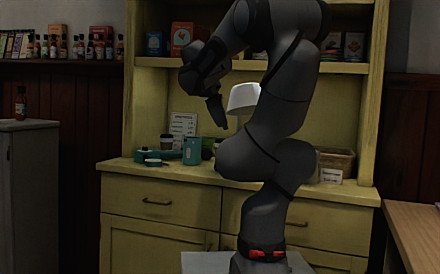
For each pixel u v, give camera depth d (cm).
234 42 91.3
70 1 215.1
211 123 191.3
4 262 187.5
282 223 87.1
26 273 194.0
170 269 148.5
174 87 195.7
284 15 71.7
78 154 219.8
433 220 107.0
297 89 72.6
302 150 86.3
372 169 136.3
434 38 161.0
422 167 165.0
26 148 188.3
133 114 165.1
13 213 183.8
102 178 153.6
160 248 149.0
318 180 143.3
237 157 81.5
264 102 77.1
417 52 163.6
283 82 72.4
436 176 163.5
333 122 173.1
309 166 86.5
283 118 76.1
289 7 72.2
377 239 173.6
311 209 129.0
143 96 172.3
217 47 92.5
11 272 185.7
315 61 71.3
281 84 72.8
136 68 164.3
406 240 90.2
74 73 213.2
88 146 217.2
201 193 140.9
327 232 128.0
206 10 186.7
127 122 165.4
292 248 132.1
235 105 147.4
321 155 148.6
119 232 154.2
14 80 229.6
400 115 166.0
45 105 223.9
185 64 107.7
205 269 101.2
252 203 87.2
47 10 220.5
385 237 172.4
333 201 125.3
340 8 150.7
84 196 221.2
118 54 196.6
